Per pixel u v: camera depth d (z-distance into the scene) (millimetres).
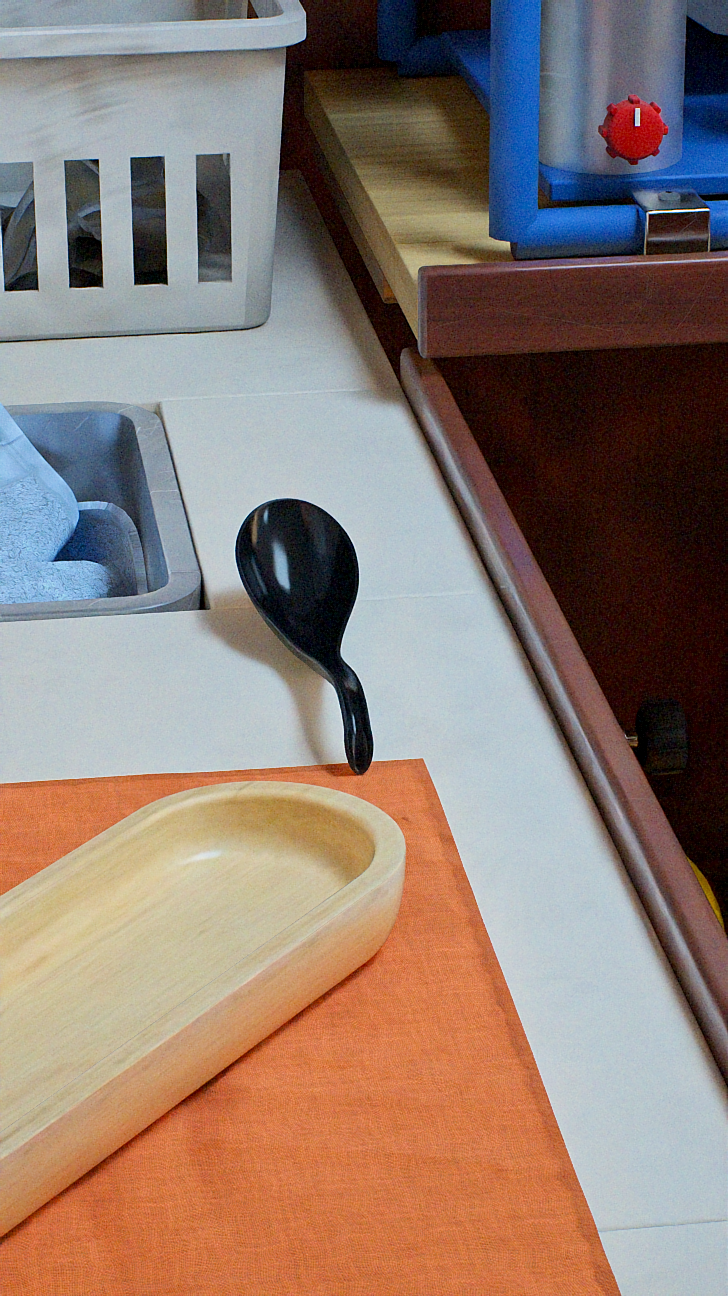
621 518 1921
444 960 986
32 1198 849
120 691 1169
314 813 1019
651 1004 963
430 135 1657
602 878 1036
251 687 1171
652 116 1443
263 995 922
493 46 1416
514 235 1442
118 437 1442
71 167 1593
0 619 1230
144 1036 885
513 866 1044
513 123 1422
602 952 992
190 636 1214
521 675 1180
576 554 1926
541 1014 958
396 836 993
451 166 1603
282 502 1235
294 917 986
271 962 922
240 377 1484
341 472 1371
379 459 1385
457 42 1713
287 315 1567
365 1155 886
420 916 1011
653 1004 963
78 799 1086
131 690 1170
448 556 1285
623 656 1957
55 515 1409
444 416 1386
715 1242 850
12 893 961
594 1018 956
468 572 1269
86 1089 860
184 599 1248
